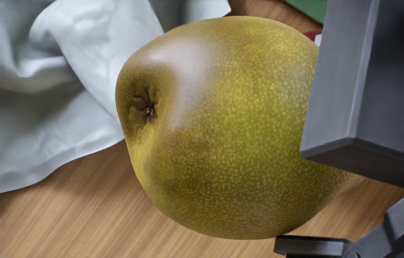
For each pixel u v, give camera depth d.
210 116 0.351
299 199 0.367
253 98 0.351
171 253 0.590
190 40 0.366
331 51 0.274
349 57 0.261
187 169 0.355
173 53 0.366
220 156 0.351
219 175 0.353
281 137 0.352
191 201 0.363
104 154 0.600
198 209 0.365
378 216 0.593
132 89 0.380
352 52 0.260
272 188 0.358
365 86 0.251
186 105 0.355
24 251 0.590
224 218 0.366
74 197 0.596
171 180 0.360
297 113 0.354
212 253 0.590
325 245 0.369
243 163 0.352
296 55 0.363
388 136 0.251
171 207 0.373
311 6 0.612
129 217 0.594
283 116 0.352
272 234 0.383
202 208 0.364
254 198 0.359
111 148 0.601
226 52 0.358
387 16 0.255
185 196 0.362
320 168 0.364
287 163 0.355
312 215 0.383
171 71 0.364
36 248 0.590
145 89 0.376
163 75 0.367
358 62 0.255
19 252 0.590
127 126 0.388
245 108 0.350
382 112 0.252
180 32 0.373
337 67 0.267
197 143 0.352
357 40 0.259
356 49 0.258
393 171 0.268
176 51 0.366
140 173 0.380
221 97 0.352
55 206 0.595
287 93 0.354
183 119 0.354
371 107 0.251
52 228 0.593
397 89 0.254
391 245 0.344
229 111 0.350
